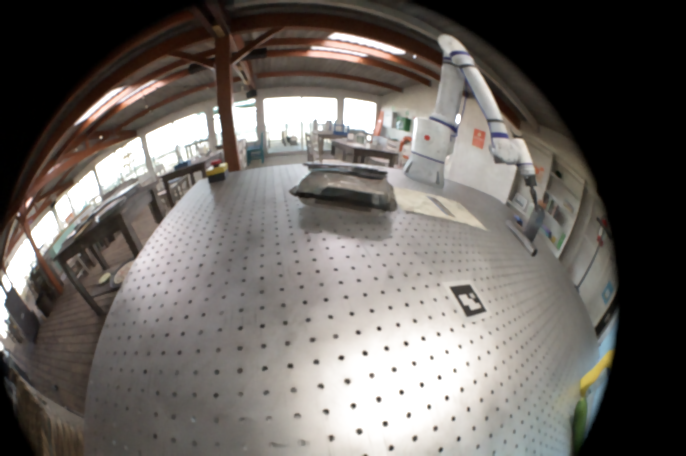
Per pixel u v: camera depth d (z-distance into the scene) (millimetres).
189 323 218
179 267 287
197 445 130
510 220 446
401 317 221
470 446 111
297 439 142
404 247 312
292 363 189
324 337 207
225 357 192
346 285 254
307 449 136
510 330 193
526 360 155
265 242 319
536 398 110
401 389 167
